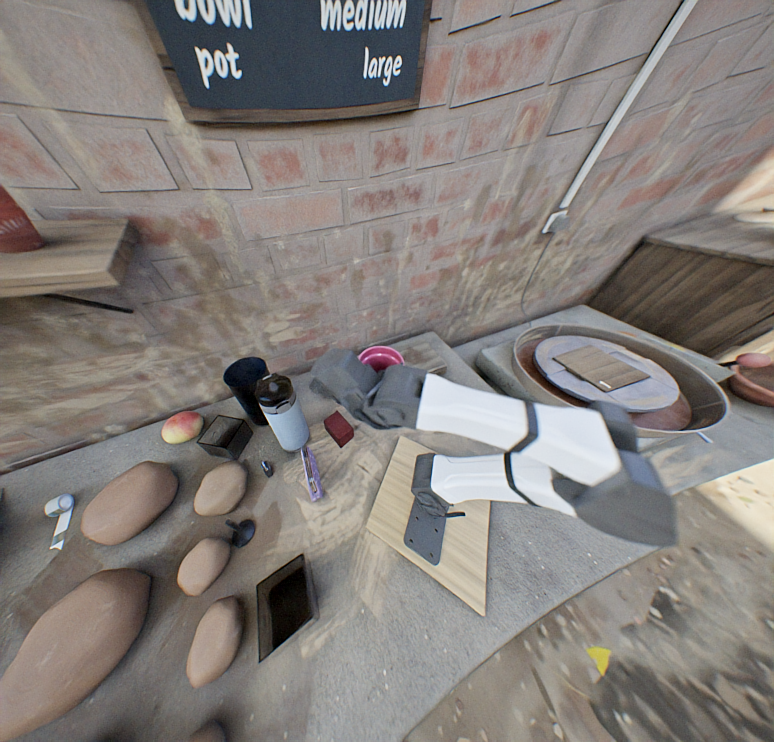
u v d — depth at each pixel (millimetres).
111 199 485
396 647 487
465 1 515
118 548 600
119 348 641
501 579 539
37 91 413
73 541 618
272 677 477
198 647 466
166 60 415
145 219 512
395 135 579
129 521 567
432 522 573
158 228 525
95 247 416
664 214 1170
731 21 763
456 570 534
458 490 460
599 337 1021
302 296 730
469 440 718
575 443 287
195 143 473
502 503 619
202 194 516
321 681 471
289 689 469
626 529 315
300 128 512
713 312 1140
